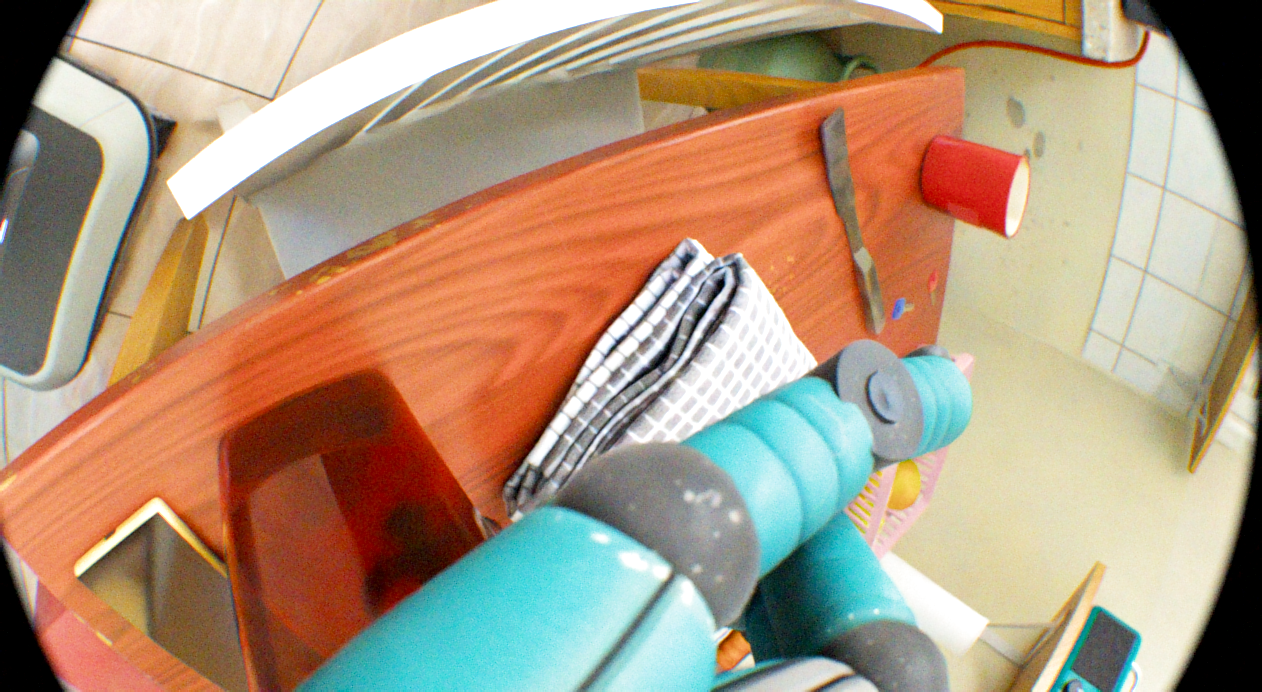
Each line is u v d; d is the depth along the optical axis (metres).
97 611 0.177
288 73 0.701
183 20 0.546
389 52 0.135
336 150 0.396
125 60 0.510
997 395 1.054
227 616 0.222
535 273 0.272
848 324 0.480
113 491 0.174
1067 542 0.735
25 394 0.563
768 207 0.352
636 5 0.163
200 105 0.631
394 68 0.138
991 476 0.896
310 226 0.471
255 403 0.210
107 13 0.448
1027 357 1.126
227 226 0.744
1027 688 0.458
